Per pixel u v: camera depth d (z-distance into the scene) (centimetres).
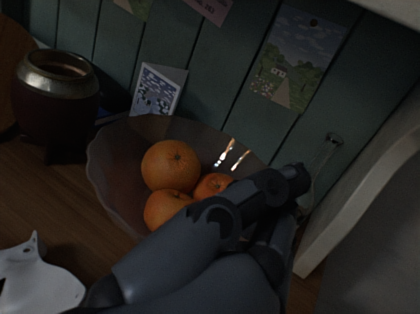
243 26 45.3
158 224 33.4
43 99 34.1
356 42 39.5
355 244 53.5
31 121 35.6
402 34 37.0
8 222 32.5
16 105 35.3
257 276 11.7
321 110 44.6
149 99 49.3
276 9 42.6
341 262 56.1
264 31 44.3
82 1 57.3
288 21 42.2
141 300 10.1
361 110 42.2
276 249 13.2
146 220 34.4
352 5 38.2
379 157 33.3
